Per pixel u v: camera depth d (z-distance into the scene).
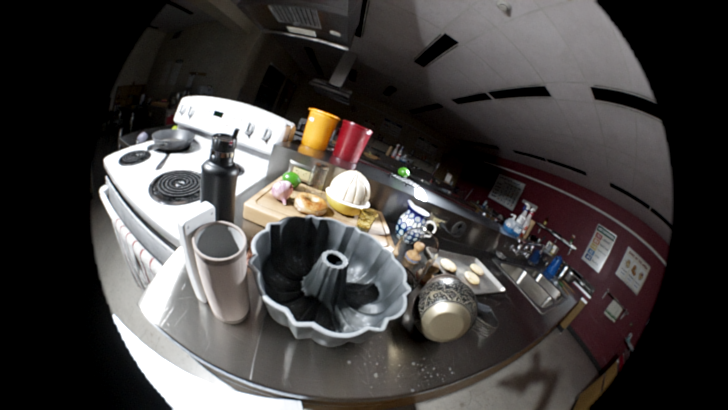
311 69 4.474
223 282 0.127
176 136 0.435
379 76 3.582
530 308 0.495
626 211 1.027
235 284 0.142
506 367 0.938
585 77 0.539
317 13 0.566
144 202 0.151
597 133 0.920
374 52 2.448
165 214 0.195
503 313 0.428
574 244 2.270
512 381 0.754
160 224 0.171
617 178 0.976
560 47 0.525
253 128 0.588
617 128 0.523
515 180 4.457
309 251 0.364
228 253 0.177
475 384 0.779
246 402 0.094
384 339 0.255
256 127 0.596
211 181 0.189
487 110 2.735
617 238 1.178
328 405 0.279
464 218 0.849
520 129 2.559
